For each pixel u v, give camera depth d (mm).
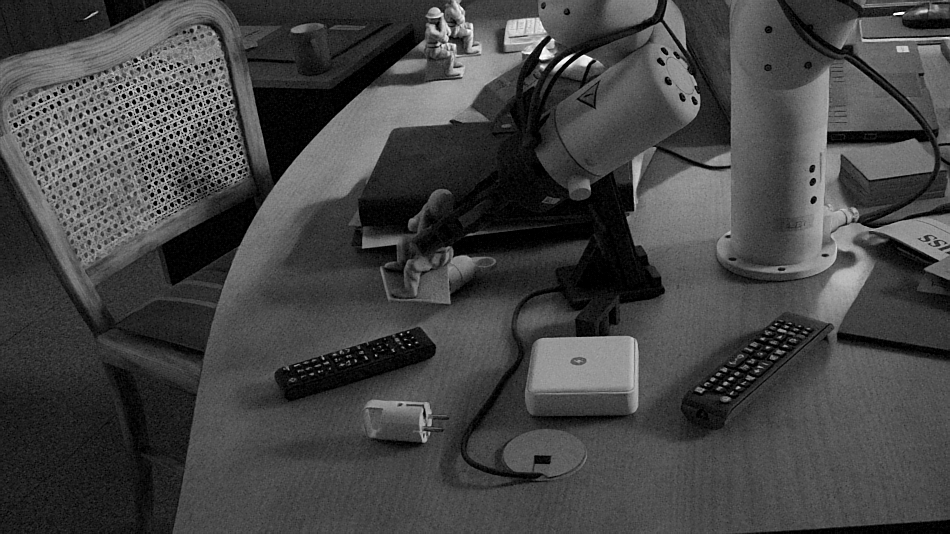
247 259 1409
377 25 2790
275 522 957
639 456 979
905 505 888
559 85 1842
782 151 1158
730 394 999
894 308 1127
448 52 1911
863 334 1092
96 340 1898
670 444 989
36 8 4412
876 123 1514
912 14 1862
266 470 1023
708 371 1080
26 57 1790
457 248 1369
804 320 1096
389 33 2744
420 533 924
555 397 1027
